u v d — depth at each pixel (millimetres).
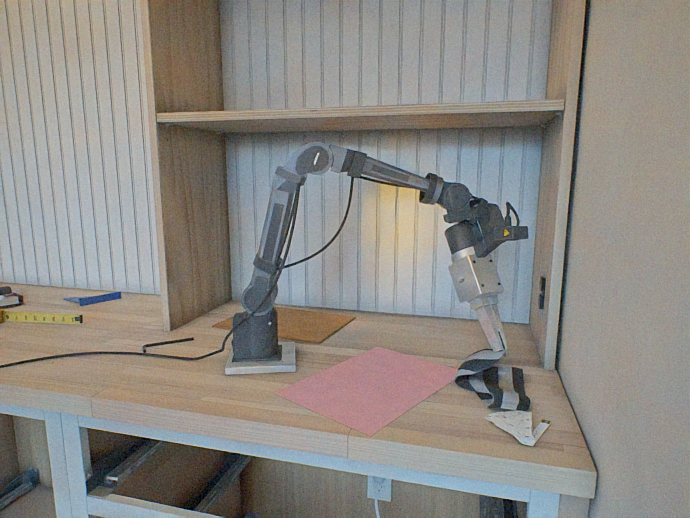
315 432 697
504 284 1203
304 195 1304
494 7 1100
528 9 1083
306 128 1178
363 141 1233
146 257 1471
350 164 871
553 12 1042
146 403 777
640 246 496
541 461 623
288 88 1261
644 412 460
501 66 1118
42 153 1506
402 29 1163
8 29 1461
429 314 1267
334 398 795
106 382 855
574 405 763
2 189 1574
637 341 490
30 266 1600
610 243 607
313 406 767
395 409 757
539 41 1088
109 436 953
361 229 1276
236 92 1301
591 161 733
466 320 1228
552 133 965
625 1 596
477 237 908
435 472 658
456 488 681
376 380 865
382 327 1169
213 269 1308
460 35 1129
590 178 734
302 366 930
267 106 1285
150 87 1035
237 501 1509
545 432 693
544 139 1082
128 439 1007
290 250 1343
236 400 789
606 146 650
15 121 1512
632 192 530
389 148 1219
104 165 1456
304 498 1463
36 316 1180
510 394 756
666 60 451
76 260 1544
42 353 993
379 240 1269
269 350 928
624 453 512
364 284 1300
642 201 497
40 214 1550
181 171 1146
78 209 1507
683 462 373
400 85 1187
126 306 1348
